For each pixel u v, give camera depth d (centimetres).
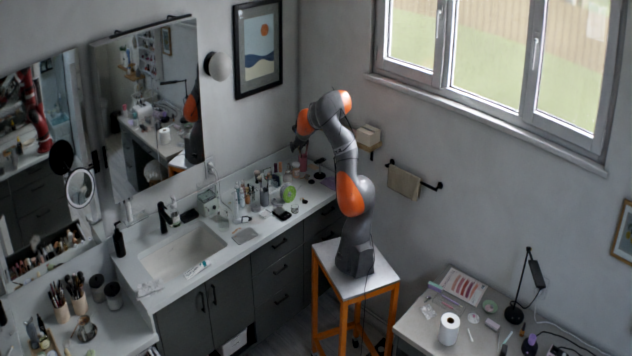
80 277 223.7
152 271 257.3
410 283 303.5
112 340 211.9
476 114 232.8
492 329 225.9
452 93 247.2
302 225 291.7
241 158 310.2
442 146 256.8
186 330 237.0
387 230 306.7
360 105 294.9
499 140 228.0
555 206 211.3
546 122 206.4
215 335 256.0
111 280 249.6
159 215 258.6
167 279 258.7
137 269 235.2
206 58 264.0
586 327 209.6
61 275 220.5
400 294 313.2
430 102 252.8
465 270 266.6
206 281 239.9
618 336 193.9
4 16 160.0
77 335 209.1
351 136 241.9
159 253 258.9
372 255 249.0
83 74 205.6
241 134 304.4
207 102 275.4
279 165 327.5
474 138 239.5
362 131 283.8
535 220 222.5
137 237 258.2
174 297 222.3
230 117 293.0
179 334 233.6
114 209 241.9
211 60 257.8
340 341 250.4
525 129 218.9
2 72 167.3
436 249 279.6
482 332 225.3
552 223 214.8
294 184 315.2
